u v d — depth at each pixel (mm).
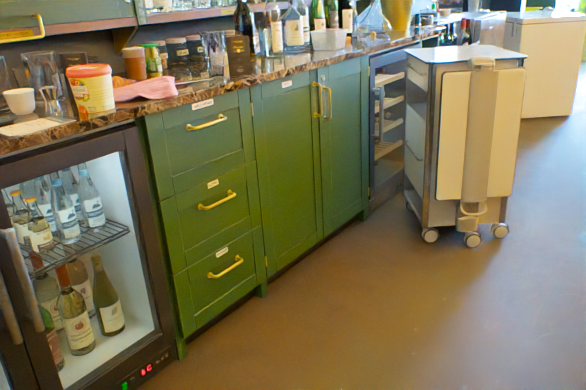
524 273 2178
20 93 1329
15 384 1281
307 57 2120
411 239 2513
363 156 2536
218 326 1947
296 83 1974
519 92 2084
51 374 1359
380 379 1645
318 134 2169
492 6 5414
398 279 2185
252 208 1904
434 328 1869
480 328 1855
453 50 2398
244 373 1703
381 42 2483
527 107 4382
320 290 2138
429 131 2236
